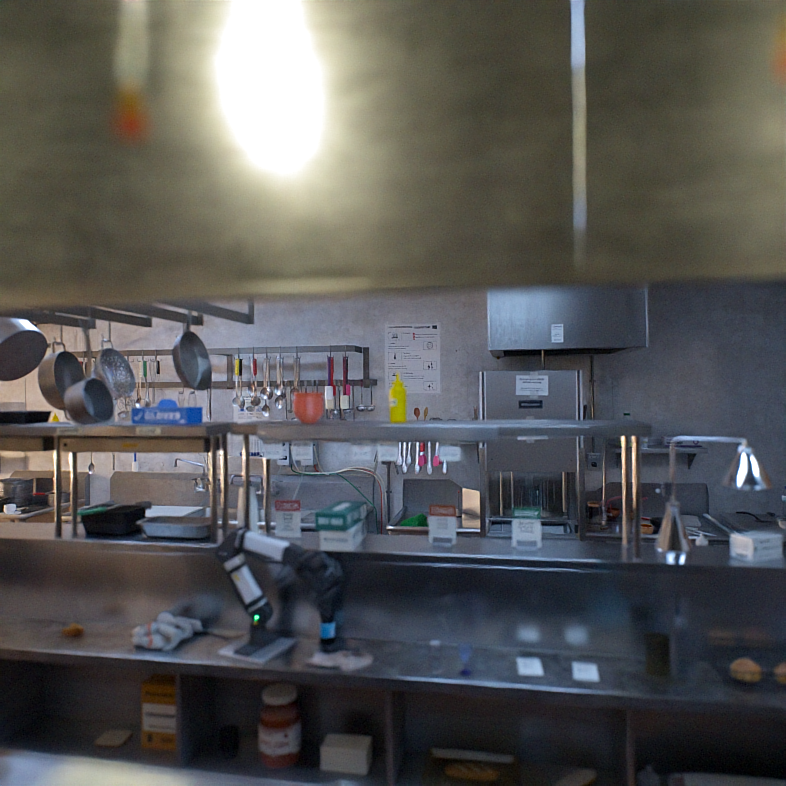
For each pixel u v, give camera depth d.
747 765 2.142
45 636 2.450
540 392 4.073
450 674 2.091
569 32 0.950
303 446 2.391
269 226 1.038
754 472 2.208
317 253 1.023
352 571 2.402
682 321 4.679
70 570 2.623
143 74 1.079
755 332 4.588
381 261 1.003
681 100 0.921
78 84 1.102
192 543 2.544
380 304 5.097
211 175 1.056
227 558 2.291
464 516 4.770
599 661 2.178
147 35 1.078
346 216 1.014
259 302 5.286
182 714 2.267
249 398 5.299
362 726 2.388
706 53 0.915
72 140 1.104
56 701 2.627
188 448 2.509
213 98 1.056
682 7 0.921
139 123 0.518
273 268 1.036
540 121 0.958
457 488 4.942
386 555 2.378
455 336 4.986
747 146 0.905
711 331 4.643
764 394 4.577
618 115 0.937
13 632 2.494
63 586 2.629
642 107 0.931
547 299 3.913
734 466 2.251
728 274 0.875
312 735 2.424
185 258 1.065
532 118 0.960
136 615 2.568
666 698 1.924
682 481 4.679
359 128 1.010
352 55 1.012
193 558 2.522
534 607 2.279
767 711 1.872
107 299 1.049
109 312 2.939
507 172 0.967
